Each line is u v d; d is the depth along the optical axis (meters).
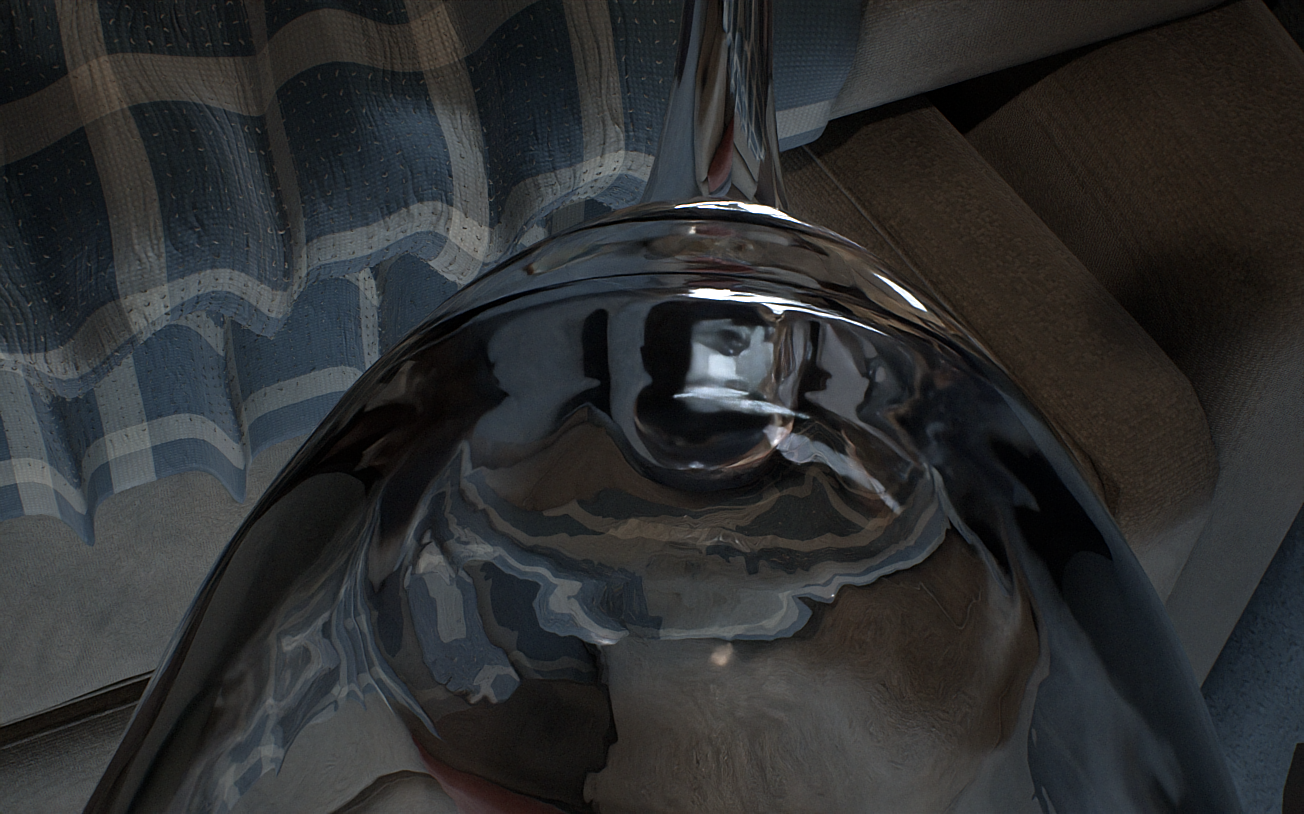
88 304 0.957
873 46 1.060
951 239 1.116
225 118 0.930
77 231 0.933
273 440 1.388
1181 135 1.133
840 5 1.024
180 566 1.512
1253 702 1.521
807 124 1.076
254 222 0.954
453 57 0.945
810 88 1.049
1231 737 1.564
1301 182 1.118
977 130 1.274
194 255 0.970
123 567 1.480
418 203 1.005
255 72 0.927
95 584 1.481
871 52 1.063
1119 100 1.157
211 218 0.961
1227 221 1.108
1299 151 1.128
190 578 1.529
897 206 1.128
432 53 0.948
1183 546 1.117
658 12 0.988
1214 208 1.113
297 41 0.951
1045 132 1.206
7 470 1.310
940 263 1.110
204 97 0.929
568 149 1.017
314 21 0.950
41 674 1.541
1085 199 1.185
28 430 1.282
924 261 1.115
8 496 1.330
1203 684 1.578
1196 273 1.120
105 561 1.462
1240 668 1.523
